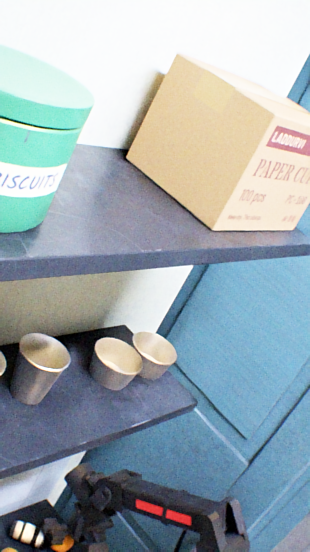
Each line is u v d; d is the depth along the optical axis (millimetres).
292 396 1053
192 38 742
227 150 659
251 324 1102
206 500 990
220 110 661
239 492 1125
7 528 1238
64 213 551
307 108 998
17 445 741
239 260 700
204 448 1182
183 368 1216
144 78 736
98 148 750
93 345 994
